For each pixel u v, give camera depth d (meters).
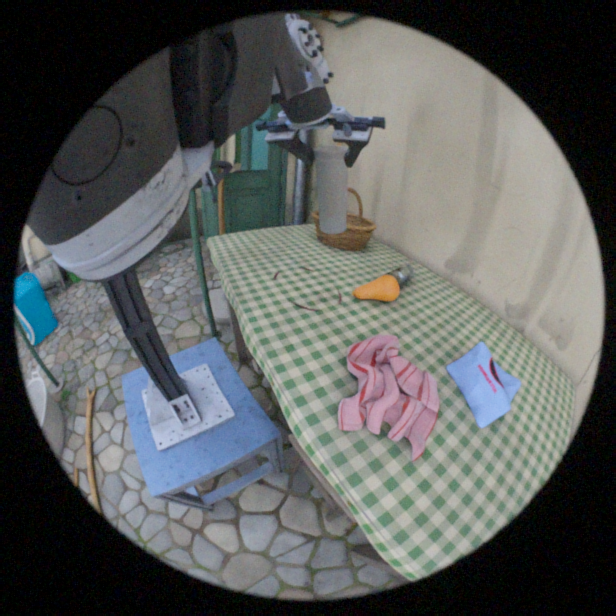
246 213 1.697
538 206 0.363
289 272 0.653
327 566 0.425
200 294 1.842
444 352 0.420
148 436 0.436
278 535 0.544
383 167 0.853
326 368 0.378
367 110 0.782
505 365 0.382
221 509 0.600
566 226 0.294
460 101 0.419
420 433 0.271
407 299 0.583
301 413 0.304
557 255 0.349
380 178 0.892
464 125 0.463
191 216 0.955
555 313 0.385
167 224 0.055
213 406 0.552
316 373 0.368
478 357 0.340
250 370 1.247
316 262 0.723
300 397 0.327
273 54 0.053
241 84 0.054
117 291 0.284
